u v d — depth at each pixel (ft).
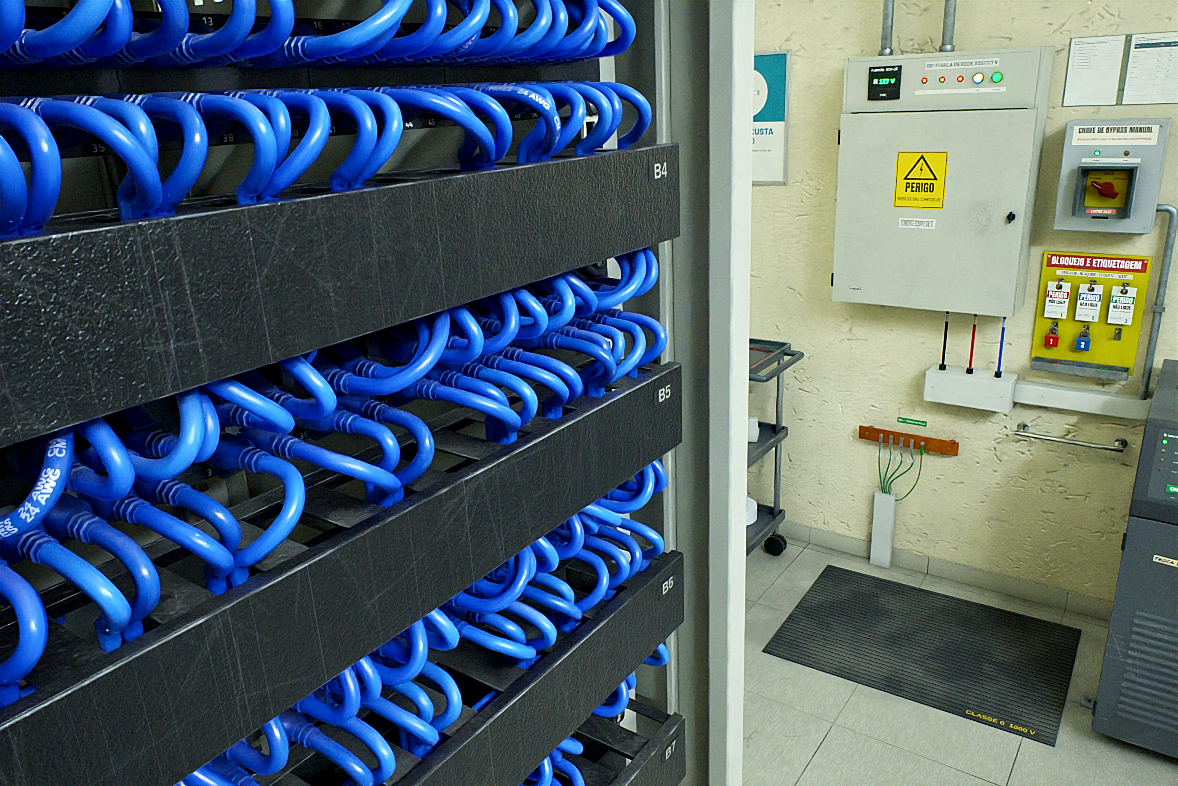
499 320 1.228
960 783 7.350
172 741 0.854
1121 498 8.991
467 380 1.239
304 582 0.956
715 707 1.943
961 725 8.003
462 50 1.092
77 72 0.885
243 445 1.023
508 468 1.219
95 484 0.808
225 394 0.874
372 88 1.072
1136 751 7.601
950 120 8.371
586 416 1.359
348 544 1.000
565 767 1.587
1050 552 9.569
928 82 8.442
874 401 10.232
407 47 1.018
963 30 8.573
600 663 1.514
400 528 1.064
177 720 0.854
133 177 0.765
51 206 0.718
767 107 9.917
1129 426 8.752
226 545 0.917
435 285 1.048
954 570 10.245
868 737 7.912
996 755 7.632
